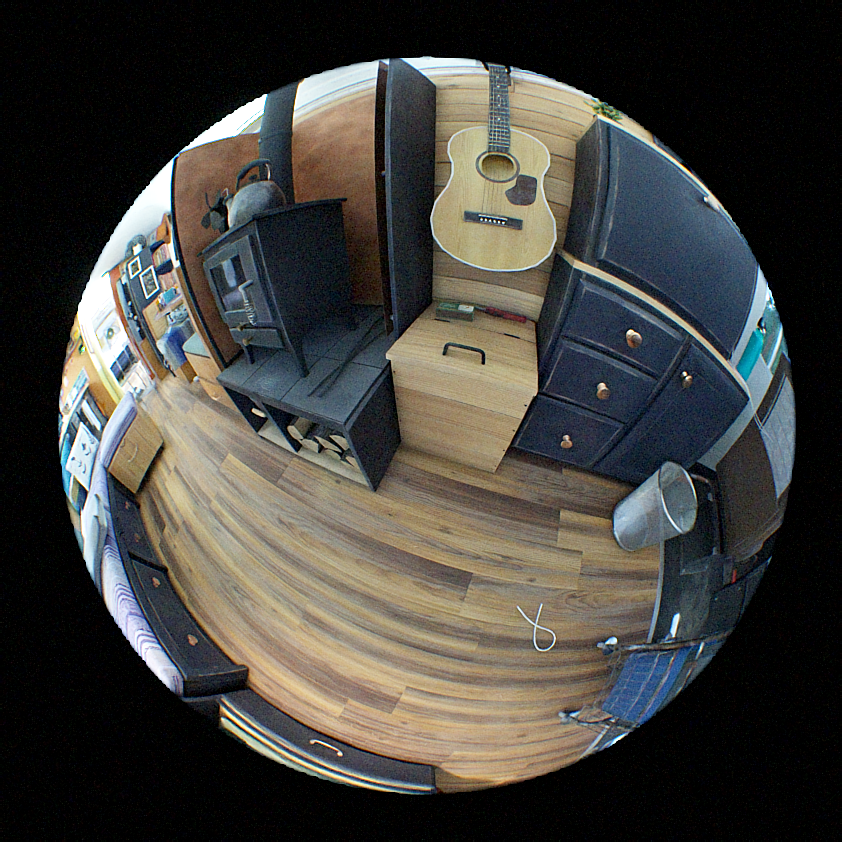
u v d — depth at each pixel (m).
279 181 0.260
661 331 0.306
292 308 0.449
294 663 0.370
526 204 0.341
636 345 0.348
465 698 0.335
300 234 0.356
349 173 0.413
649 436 0.528
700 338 0.246
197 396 1.144
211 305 0.464
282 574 0.581
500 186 0.325
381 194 0.340
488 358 0.556
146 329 0.812
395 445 0.882
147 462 0.667
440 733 0.222
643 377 0.414
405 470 0.859
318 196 0.492
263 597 0.510
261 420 0.902
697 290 0.172
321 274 0.488
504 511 0.757
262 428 0.908
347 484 0.816
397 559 0.656
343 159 0.360
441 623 0.524
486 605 0.556
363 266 0.723
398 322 0.595
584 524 0.700
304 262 0.415
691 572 0.399
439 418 0.717
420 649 0.466
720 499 0.349
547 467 0.862
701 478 0.697
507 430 0.650
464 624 0.520
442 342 0.595
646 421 0.492
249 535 0.648
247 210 0.211
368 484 0.755
